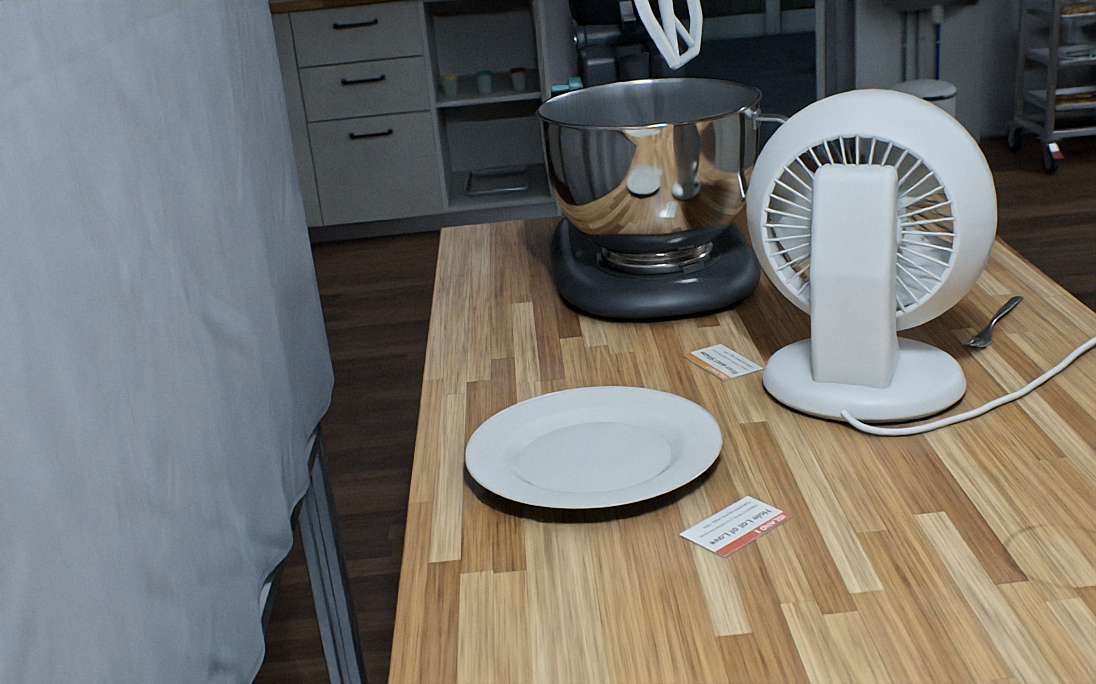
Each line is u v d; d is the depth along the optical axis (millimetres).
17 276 566
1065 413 970
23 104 607
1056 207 4378
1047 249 3985
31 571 545
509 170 5090
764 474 922
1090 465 892
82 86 678
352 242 4712
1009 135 5096
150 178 777
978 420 972
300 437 1155
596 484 920
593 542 855
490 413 1061
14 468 535
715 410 1029
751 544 835
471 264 1438
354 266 4436
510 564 838
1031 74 5287
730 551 827
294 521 1219
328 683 2213
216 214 937
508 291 1342
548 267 1405
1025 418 968
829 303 967
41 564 553
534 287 1347
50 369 594
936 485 886
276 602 2470
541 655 741
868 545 821
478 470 930
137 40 815
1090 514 832
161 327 769
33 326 578
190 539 795
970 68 5141
